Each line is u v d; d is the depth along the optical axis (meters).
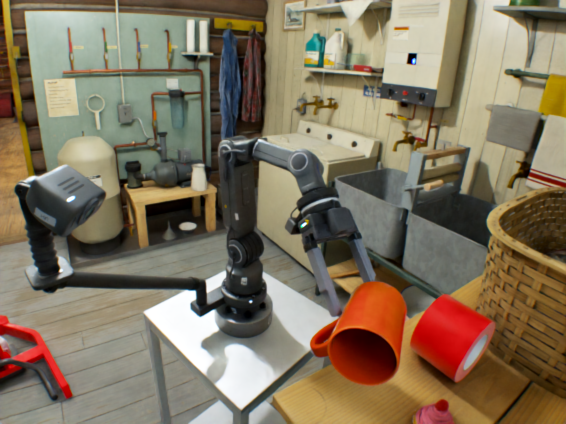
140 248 2.533
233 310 0.809
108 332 1.796
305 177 0.547
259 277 0.790
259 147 0.655
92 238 2.390
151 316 0.849
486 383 0.593
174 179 2.669
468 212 1.719
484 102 1.604
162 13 2.593
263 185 2.685
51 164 2.511
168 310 0.873
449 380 0.605
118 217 2.498
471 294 0.853
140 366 1.603
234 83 2.993
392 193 2.124
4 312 1.859
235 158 0.691
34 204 0.383
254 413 1.083
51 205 0.381
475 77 1.618
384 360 0.420
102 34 2.391
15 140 5.733
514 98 1.477
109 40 2.430
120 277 0.572
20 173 4.122
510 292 0.601
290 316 0.870
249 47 2.955
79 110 2.490
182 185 2.770
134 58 2.567
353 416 0.541
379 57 2.101
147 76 2.665
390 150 2.157
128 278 0.585
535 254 0.539
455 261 1.332
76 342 1.710
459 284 1.335
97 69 2.458
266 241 2.790
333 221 0.494
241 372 0.704
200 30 2.697
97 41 2.390
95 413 1.348
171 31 2.638
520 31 1.389
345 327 0.390
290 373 0.733
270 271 2.400
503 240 0.592
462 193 1.789
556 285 0.519
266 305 0.836
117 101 2.612
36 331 1.645
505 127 1.342
